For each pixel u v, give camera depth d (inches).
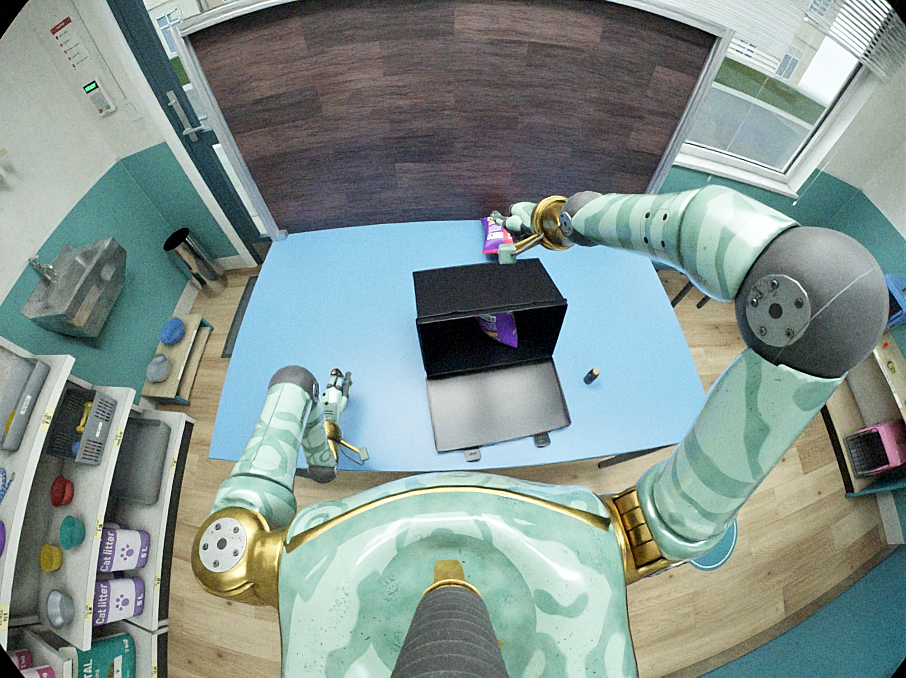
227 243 65.92
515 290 24.65
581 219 9.77
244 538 7.42
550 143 29.71
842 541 36.73
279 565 6.61
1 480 16.01
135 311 49.15
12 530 13.78
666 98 23.43
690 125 24.68
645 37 18.51
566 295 33.78
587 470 50.61
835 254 2.75
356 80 22.78
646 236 6.95
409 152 30.45
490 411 27.08
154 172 44.49
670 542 6.43
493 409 27.16
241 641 33.49
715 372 59.76
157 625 29.46
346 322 31.77
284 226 37.61
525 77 23.33
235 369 28.85
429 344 29.70
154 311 54.81
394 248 37.03
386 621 5.90
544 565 6.15
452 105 25.93
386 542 6.52
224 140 24.62
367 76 22.58
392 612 6.03
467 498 7.57
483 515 7.05
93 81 24.80
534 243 13.14
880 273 2.43
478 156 31.32
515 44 20.56
